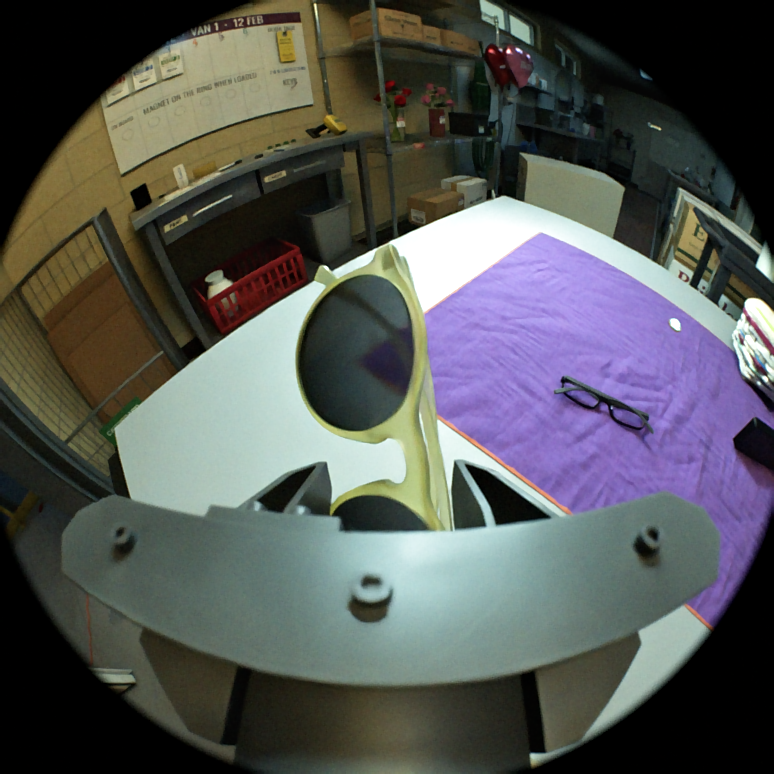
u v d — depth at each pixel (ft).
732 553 0.529
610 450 0.969
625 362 1.223
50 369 2.482
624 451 0.955
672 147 9.213
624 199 10.987
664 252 4.033
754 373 0.931
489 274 1.709
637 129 10.580
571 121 10.037
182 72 1.900
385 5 2.512
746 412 0.901
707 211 2.493
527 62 3.084
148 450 1.139
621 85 9.726
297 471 0.315
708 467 0.808
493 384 1.214
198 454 1.117
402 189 6.502
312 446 1.113
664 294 1.586
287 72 2.985
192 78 2.108
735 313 2.272
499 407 1.145
